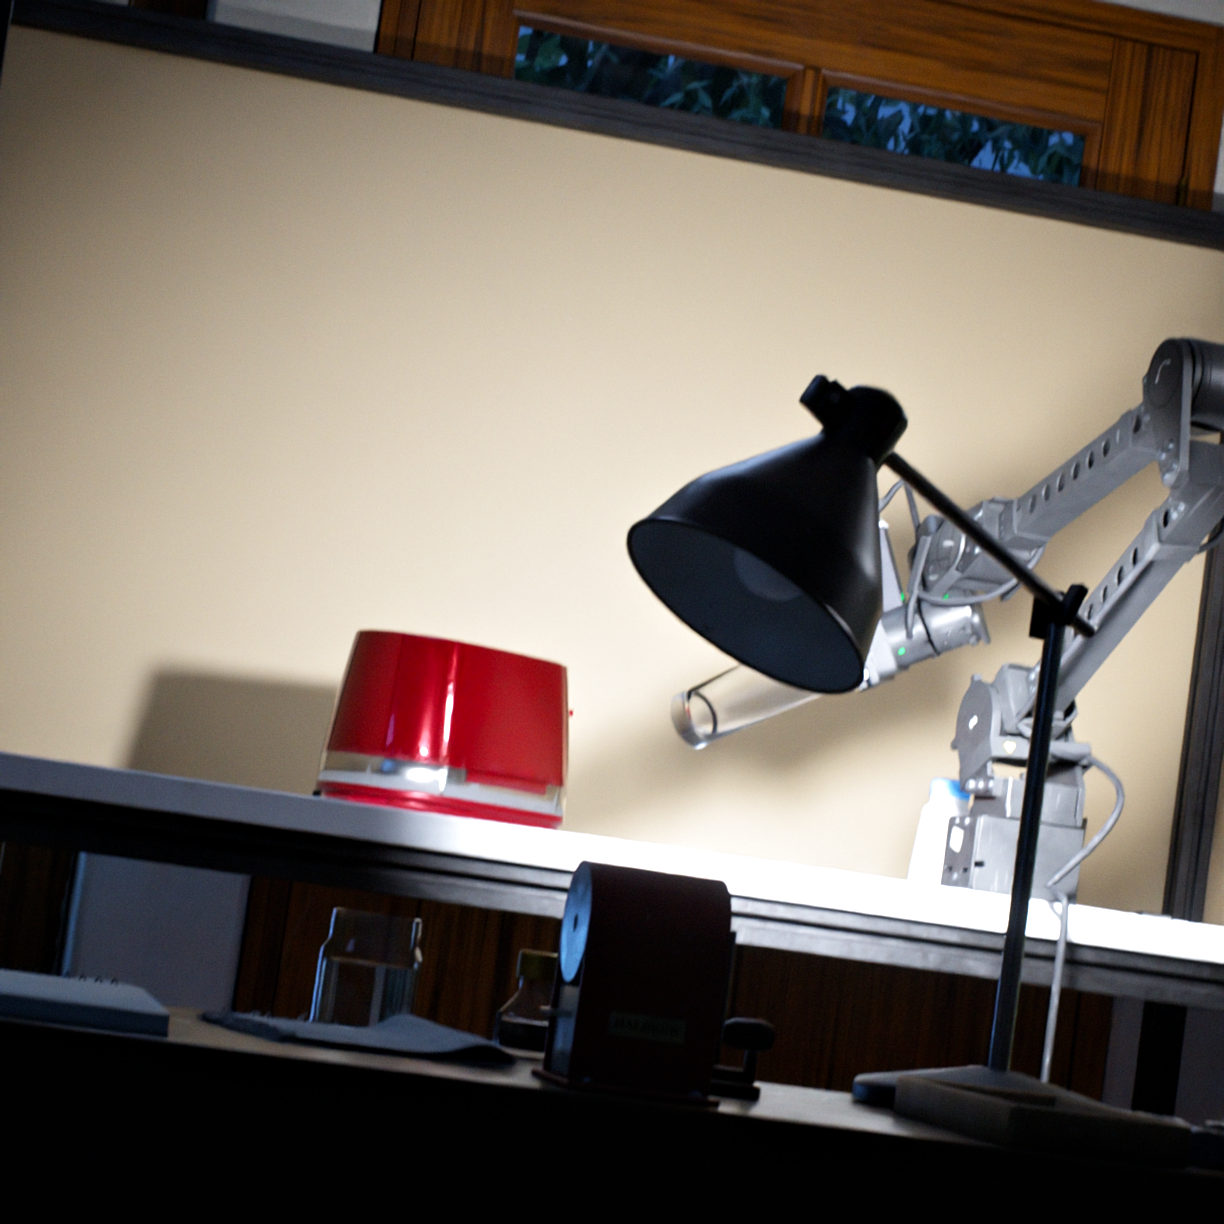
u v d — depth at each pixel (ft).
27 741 12.966
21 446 13.028
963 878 9.589
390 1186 5.470
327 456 13.276
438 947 13.741
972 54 14.430
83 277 13.116
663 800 13.480
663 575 6.526
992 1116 5.769
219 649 13.142
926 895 9.448
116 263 13.146
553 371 13.489
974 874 9.530
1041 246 13.956
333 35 13.843
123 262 13.152
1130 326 14.018
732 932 5.765
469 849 9.183
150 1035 5.396
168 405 13.156
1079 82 14.527
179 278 13.195
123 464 13.106
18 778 8.940
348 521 13.279
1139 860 13.889
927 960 9.472
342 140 13.363
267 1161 5.430
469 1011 13.753
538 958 6.562
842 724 13.655
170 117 13.224
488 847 9.194
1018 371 13.903
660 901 5.664
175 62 13.241
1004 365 13.891
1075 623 6.749
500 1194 5.507
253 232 13.267
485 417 13.419
